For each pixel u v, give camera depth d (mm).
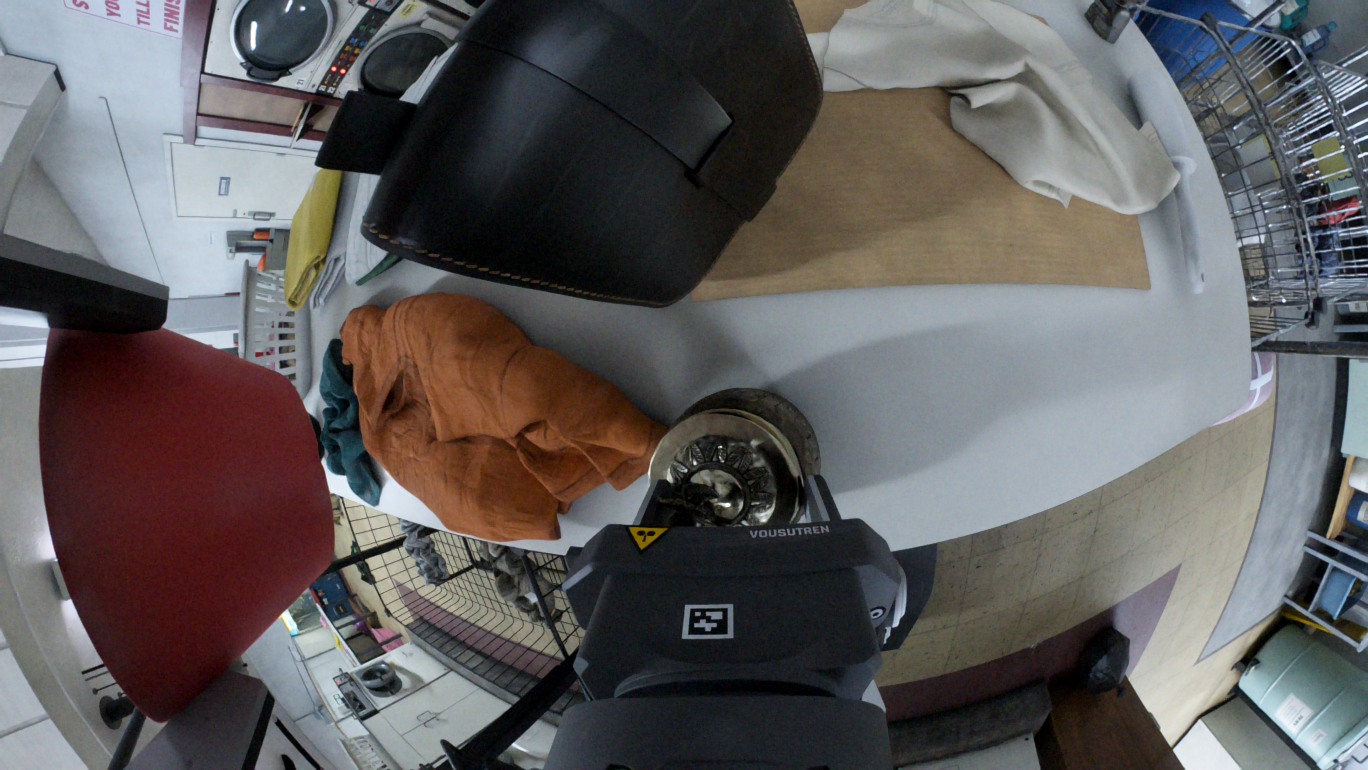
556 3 73
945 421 228
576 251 158
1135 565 509
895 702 982
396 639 2836
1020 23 126
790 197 254
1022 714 549
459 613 1984
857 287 245
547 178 122
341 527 3089
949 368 225
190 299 483
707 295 282
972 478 220
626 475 306
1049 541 771
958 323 220
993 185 192
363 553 1077
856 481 255
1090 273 161
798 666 74
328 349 493
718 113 146
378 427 406
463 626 2002
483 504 318
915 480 238
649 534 134
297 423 74
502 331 333
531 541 377
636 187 154
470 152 98
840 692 78
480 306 335
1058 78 110
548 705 456
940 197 212
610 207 153
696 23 104
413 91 397
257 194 1223
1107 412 162
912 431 238
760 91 160
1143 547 499
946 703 880
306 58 608
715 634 91
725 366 285
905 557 849
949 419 227
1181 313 102
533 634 1674
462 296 343
